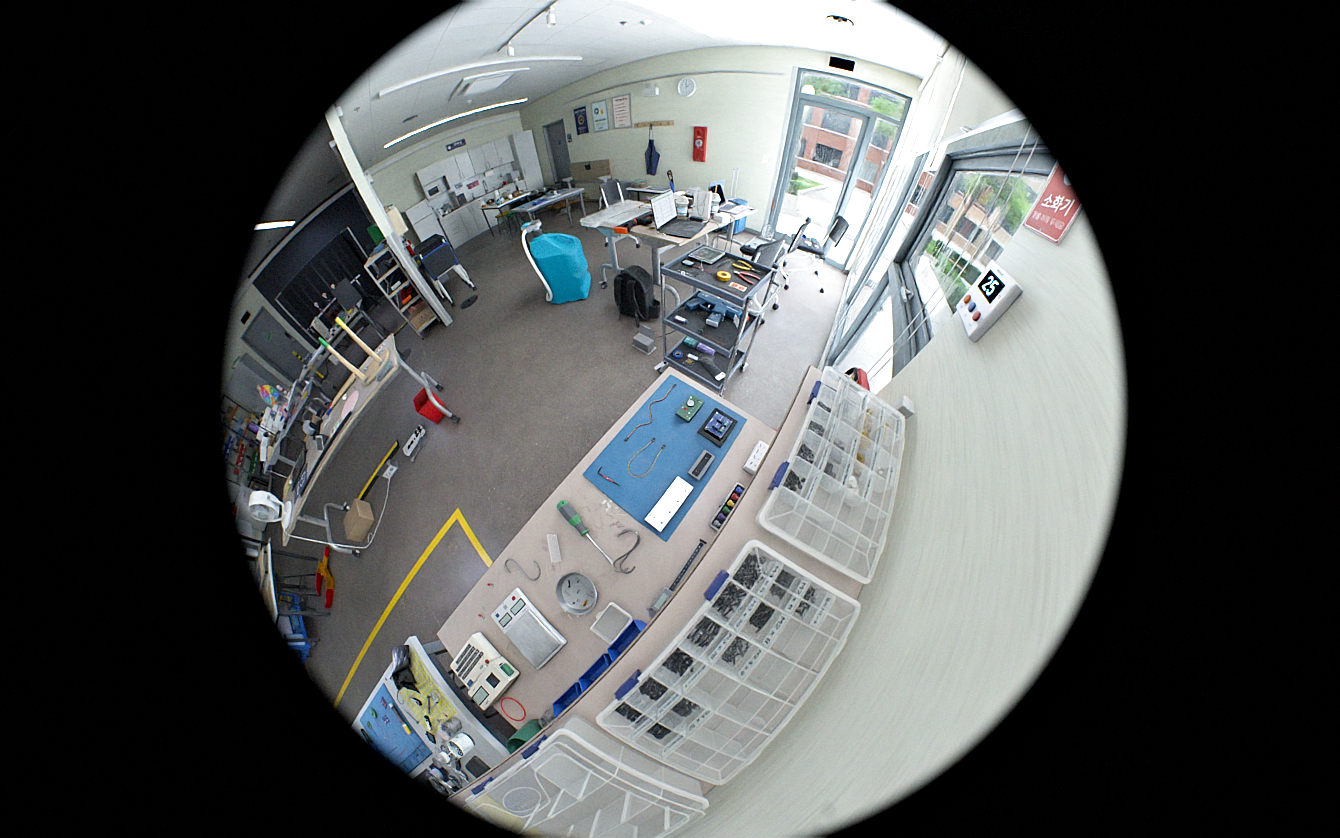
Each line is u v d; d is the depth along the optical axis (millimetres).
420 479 1243
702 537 551
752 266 1088
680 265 1067
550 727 122
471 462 1349
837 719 90
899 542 211
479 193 3634
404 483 1207
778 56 917
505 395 1631
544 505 579
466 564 1006
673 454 659
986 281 166
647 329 1757
